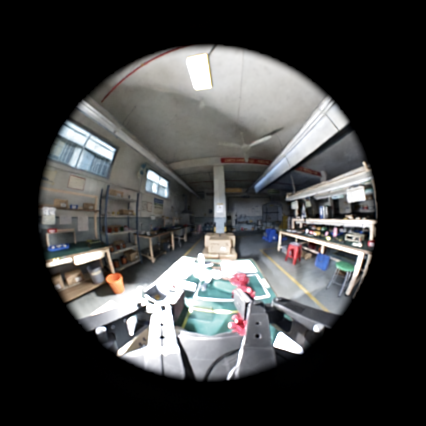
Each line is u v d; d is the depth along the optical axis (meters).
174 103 0.868
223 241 1.802
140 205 2.328
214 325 0.198
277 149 1.968
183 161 3.089
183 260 0.879
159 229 2.681
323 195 1.270
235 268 0.697
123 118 0.786
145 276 1.279
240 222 5.910
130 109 0.673
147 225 2.626
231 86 0.556
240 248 3.131
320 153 1.231
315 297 0.375
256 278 0.508
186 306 0.306
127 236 1.786
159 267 1.732
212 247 1.820
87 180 0.720
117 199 1.339
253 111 0.988
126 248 1.386
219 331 0.167
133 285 0.932
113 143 1.056
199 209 7.025
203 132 1.767
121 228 1.376
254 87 0.484
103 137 0.760
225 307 0.300
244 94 0.664
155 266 1.741
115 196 1.171
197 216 7.028
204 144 2.254
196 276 0.604
